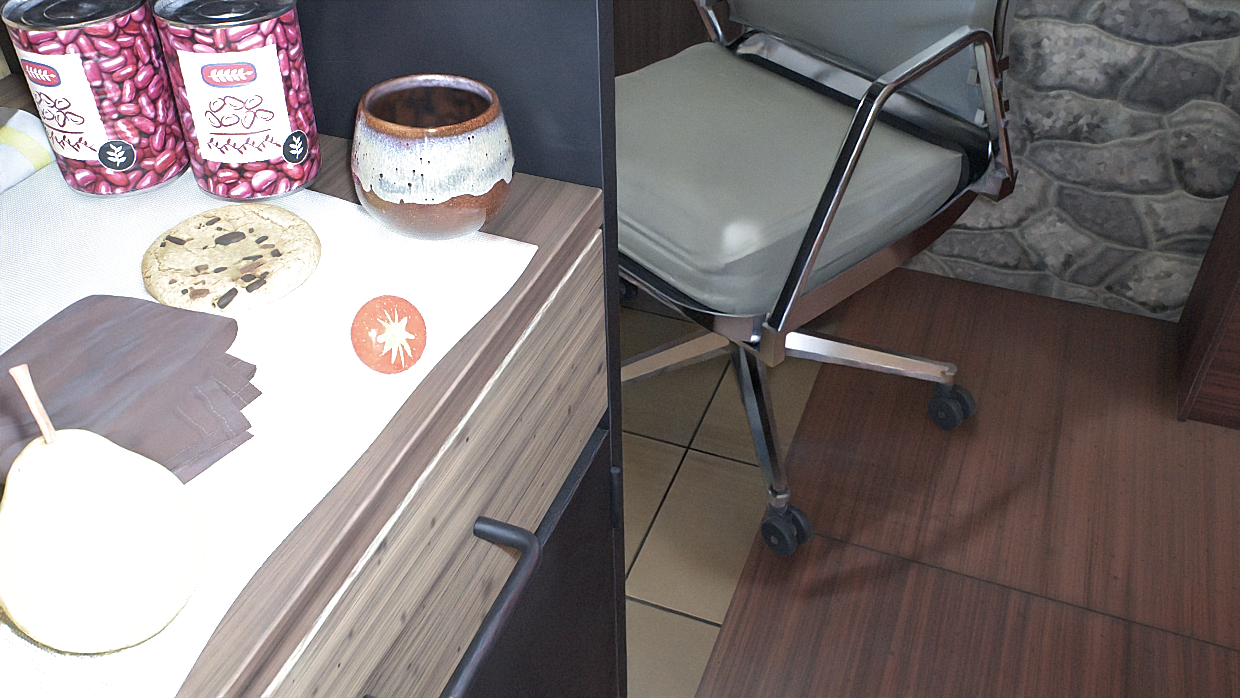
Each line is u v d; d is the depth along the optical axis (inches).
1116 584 59.83
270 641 16.05
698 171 54.24
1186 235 72.90
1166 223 72.90
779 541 60.76
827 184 48.20
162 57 24.60
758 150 55.80
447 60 24.58
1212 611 58.38
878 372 73.49
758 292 51.19
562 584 29.22
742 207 51.69
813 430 69.35
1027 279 79.30
